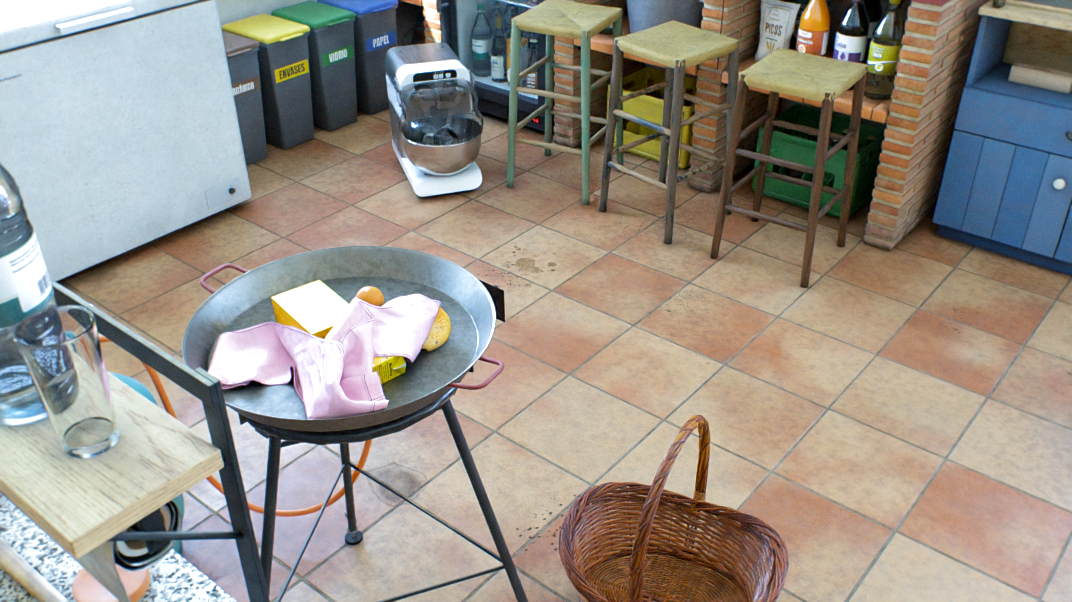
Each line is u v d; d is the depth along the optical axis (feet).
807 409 8.912
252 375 5.044
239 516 3.054
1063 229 11.214
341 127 14.384
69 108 10.013
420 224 11.892
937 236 11.612
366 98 14.673
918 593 7.142
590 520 7.112
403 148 12.756
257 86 12.943
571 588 7.186
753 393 9.110
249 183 12.849
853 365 9.472
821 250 11.340
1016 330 9.965
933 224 11.862
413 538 7.602
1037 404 8.966
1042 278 10.810
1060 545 7.529
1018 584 7.210
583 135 11.875
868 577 7.268
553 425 8.731
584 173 12.110
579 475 8.190
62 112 9.970
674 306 10.354
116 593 3.054
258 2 13.761
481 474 8.203
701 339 9.844
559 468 8.269
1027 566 7.354
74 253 10.594
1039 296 10.501
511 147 12.436
